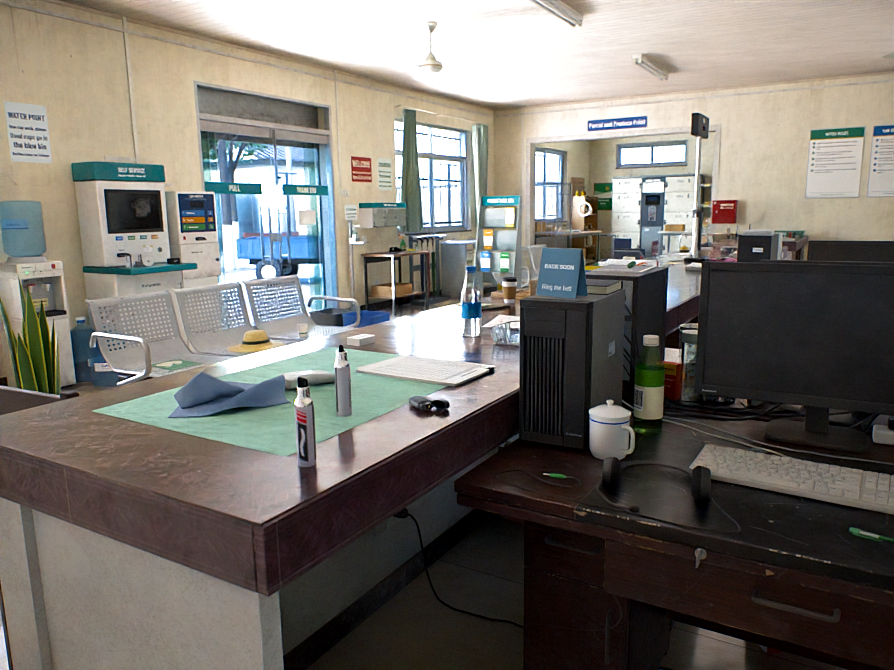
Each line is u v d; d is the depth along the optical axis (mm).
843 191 8888
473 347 2035
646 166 14644
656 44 6906
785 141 9140
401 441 1215
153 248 5687
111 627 1172
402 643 2042
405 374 1676
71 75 5308
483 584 2357
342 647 2027
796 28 6359
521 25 6117
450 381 1601
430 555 2476
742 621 1116
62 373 5066
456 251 9765
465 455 1365
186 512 979
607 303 1525
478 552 2577
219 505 960
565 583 1522
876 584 974
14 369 3318
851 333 1435
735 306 1541
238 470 1090
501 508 1279
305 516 970
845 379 1450
